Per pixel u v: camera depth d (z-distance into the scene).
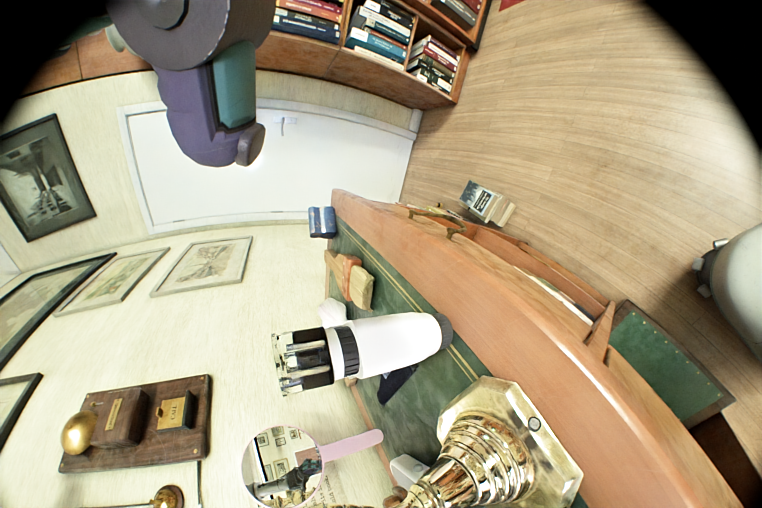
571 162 0.436
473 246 0.231
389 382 0.232
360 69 0.576
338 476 0.304
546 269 0.382
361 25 0.380
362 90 0.816
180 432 0.258
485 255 0.210
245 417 0.341
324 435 0.357
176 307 0.504
